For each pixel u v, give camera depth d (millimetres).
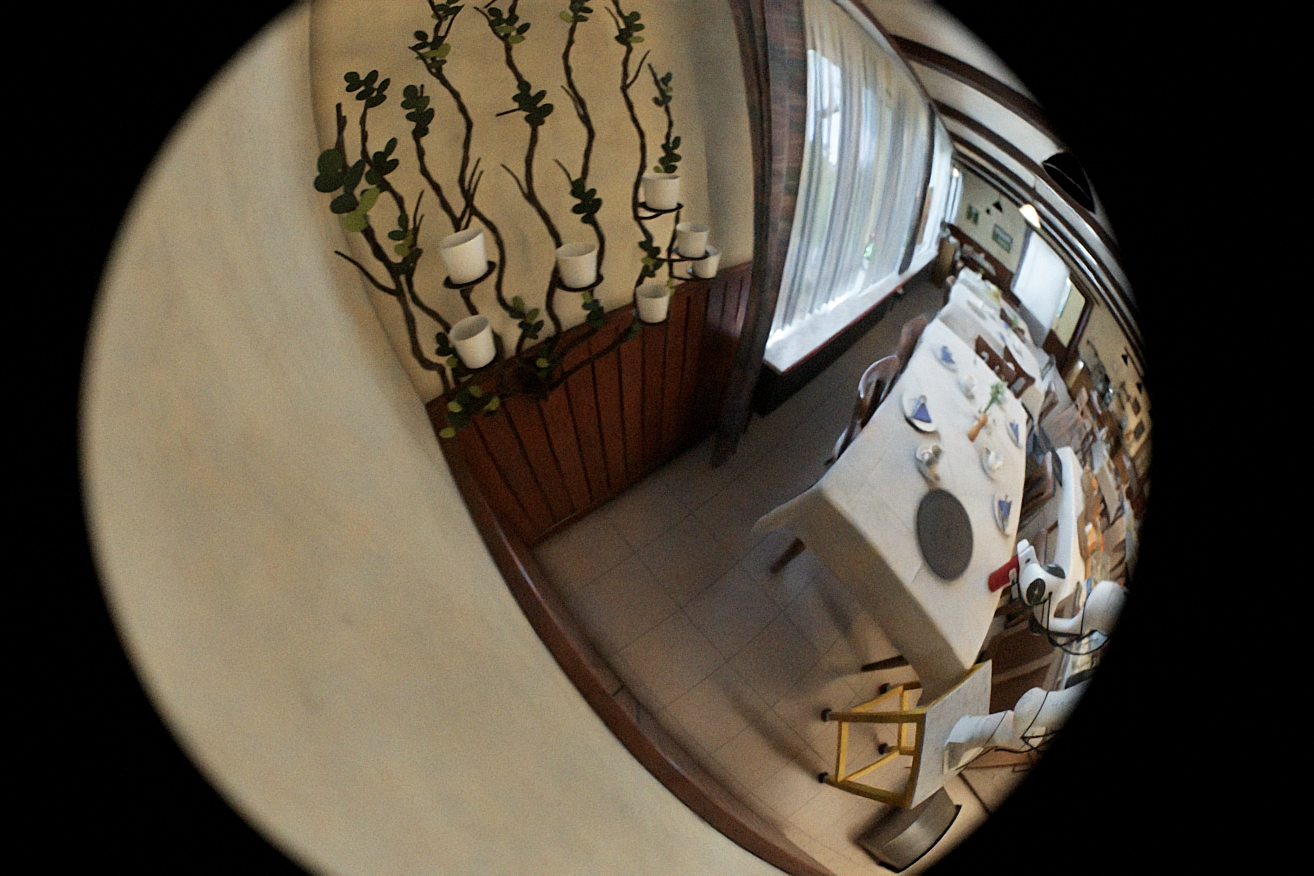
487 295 761
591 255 510
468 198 416
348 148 324
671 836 153
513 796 94
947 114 732
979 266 3056
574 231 774
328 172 159
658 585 1491
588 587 1503
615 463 1568
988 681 330
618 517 1707
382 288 334
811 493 931
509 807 83
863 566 821
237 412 79
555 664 465
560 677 425
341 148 162
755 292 1016
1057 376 2247
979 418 857
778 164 689
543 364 828
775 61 406
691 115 656
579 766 196
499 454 1108
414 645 145
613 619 1407
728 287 1228
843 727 785
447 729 108
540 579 1147
